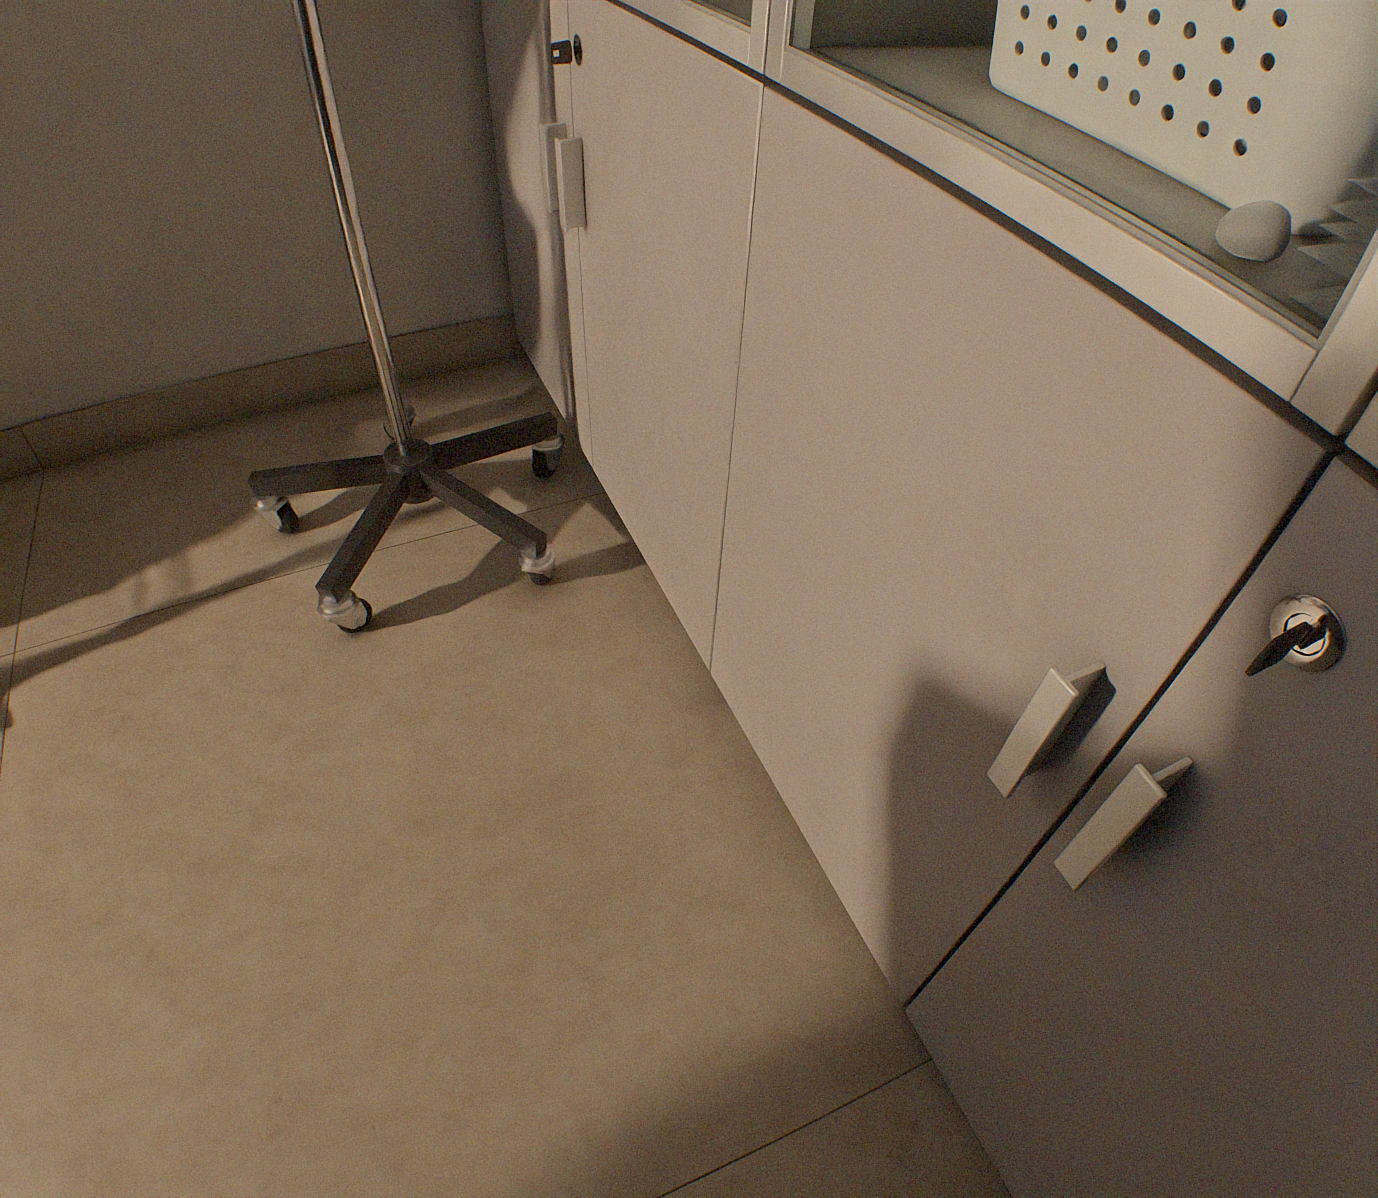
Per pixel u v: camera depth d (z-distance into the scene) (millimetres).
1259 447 283
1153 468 331
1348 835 287
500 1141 692
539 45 897
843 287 500
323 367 1393
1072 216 329
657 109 665
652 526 1030
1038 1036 530
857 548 576
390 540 1198
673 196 689
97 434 1292
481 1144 690
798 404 595
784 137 508
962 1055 644
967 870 561
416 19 1083
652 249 767
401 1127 695
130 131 1022
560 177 876
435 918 828
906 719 581
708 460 790
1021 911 512
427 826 896
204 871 846
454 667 1045
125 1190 634
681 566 966
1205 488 310
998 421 410
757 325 618
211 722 973
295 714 987
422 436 1369
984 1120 637
